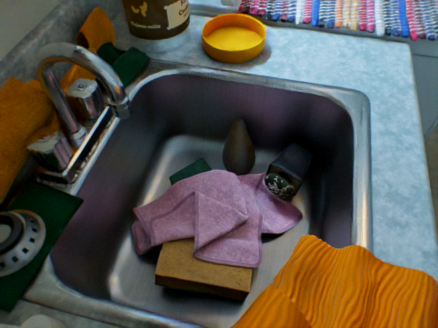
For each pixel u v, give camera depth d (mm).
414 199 470
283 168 632
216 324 540
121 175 600
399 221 450
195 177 643
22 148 451
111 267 589
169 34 647
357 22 708
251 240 585
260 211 621
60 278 416
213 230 566
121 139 583
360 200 466
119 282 580
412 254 423
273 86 615
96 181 527
